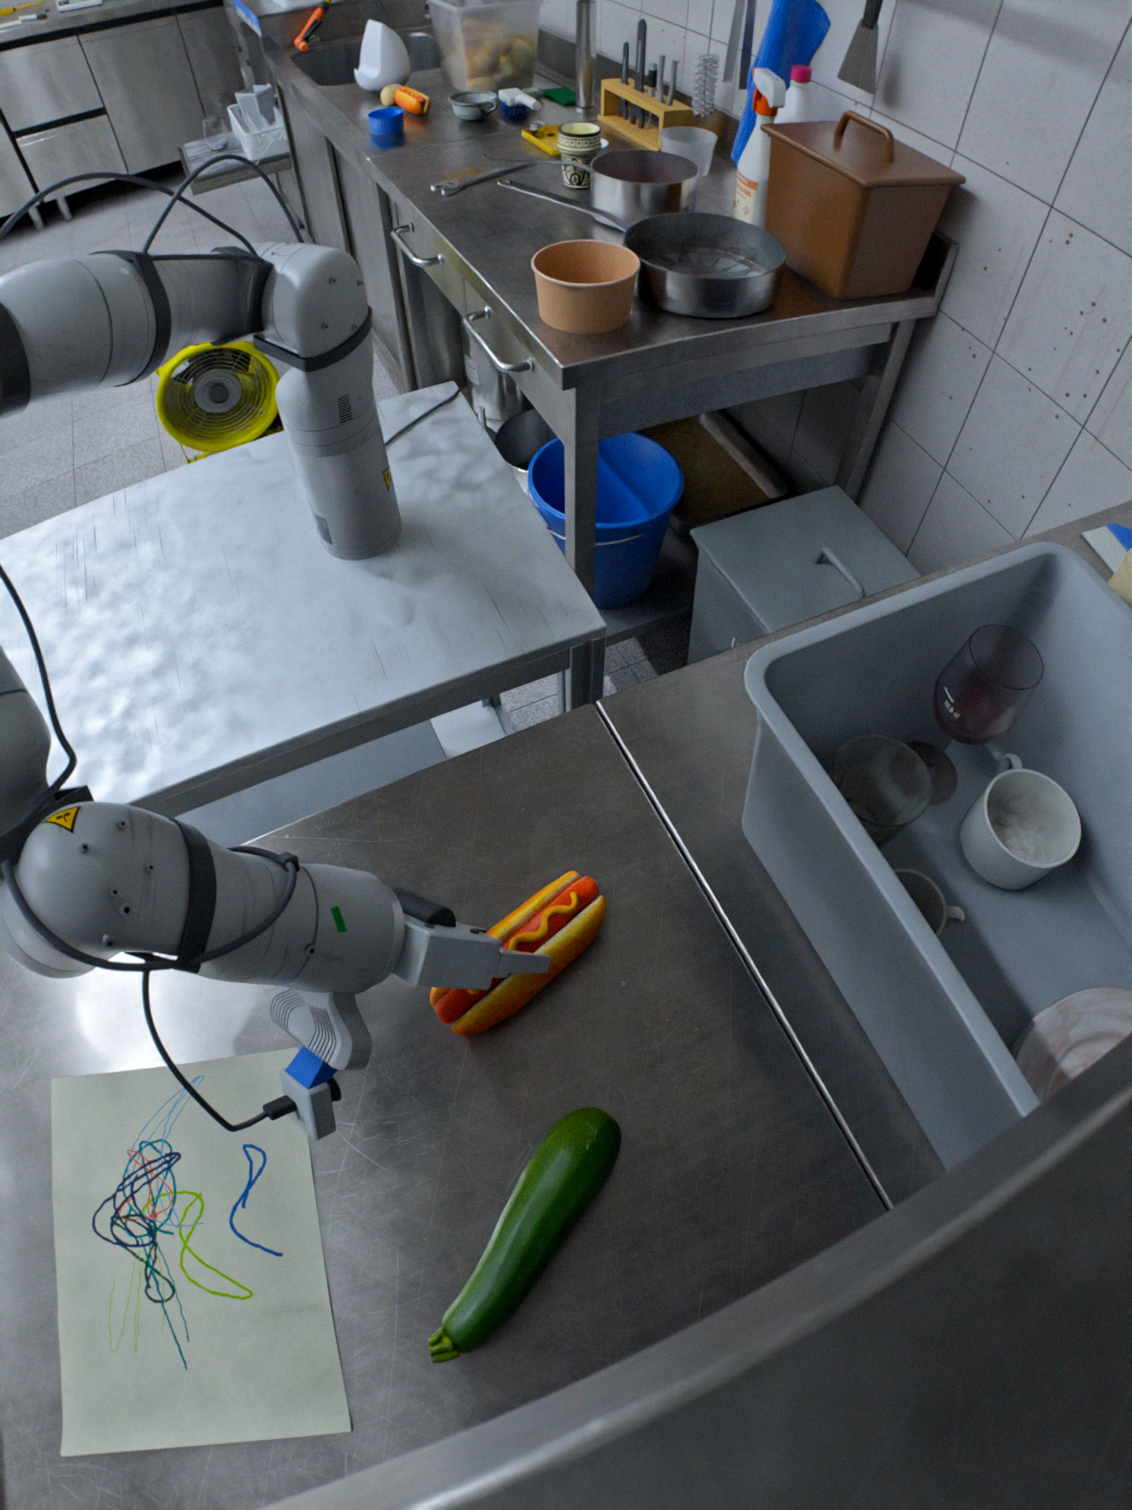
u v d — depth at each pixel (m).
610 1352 0.466
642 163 1.228
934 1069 0.475
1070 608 0.572
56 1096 0.535
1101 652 0.556
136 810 0.338
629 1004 0.588
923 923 0.412
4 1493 0.395
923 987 0.447
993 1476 0.080
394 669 0.755
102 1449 0.411
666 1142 0.538
